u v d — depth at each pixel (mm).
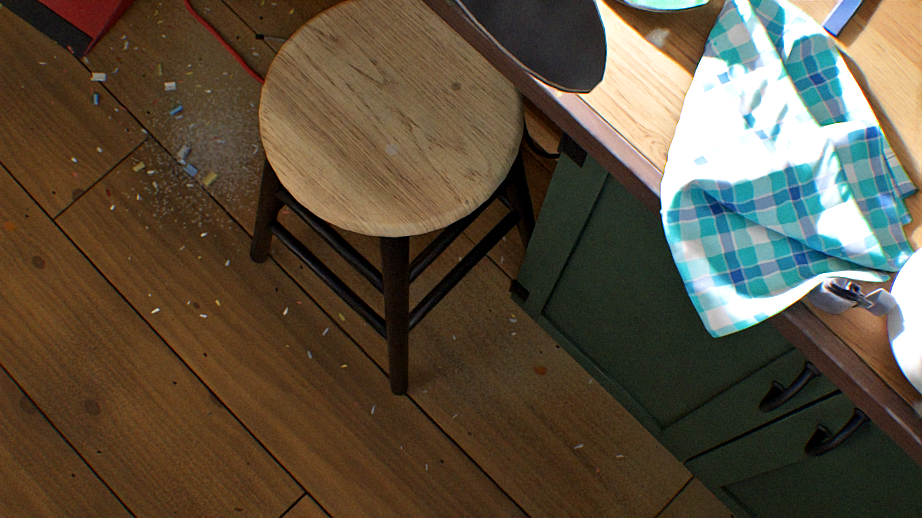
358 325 1900
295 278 1917
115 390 1846
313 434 1843
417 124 1343
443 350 1895
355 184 1316
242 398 1854
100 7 2038
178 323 1884
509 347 1902
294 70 1352
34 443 1814
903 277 948
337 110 1343
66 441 1819
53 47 2016
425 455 1843
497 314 1917
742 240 1004
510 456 1850
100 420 1831
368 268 1544
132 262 1909
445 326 1907
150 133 1987
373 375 1876
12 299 1880
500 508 1824
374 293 1917
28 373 1846
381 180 1320
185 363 1874
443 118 1347
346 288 1701
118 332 1874
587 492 1840
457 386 1879
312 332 1891
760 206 995
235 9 2054
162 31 2036
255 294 1905
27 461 1805
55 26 2023
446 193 1317
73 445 1818
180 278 1906
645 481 1850
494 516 1820
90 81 2000
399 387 1827
